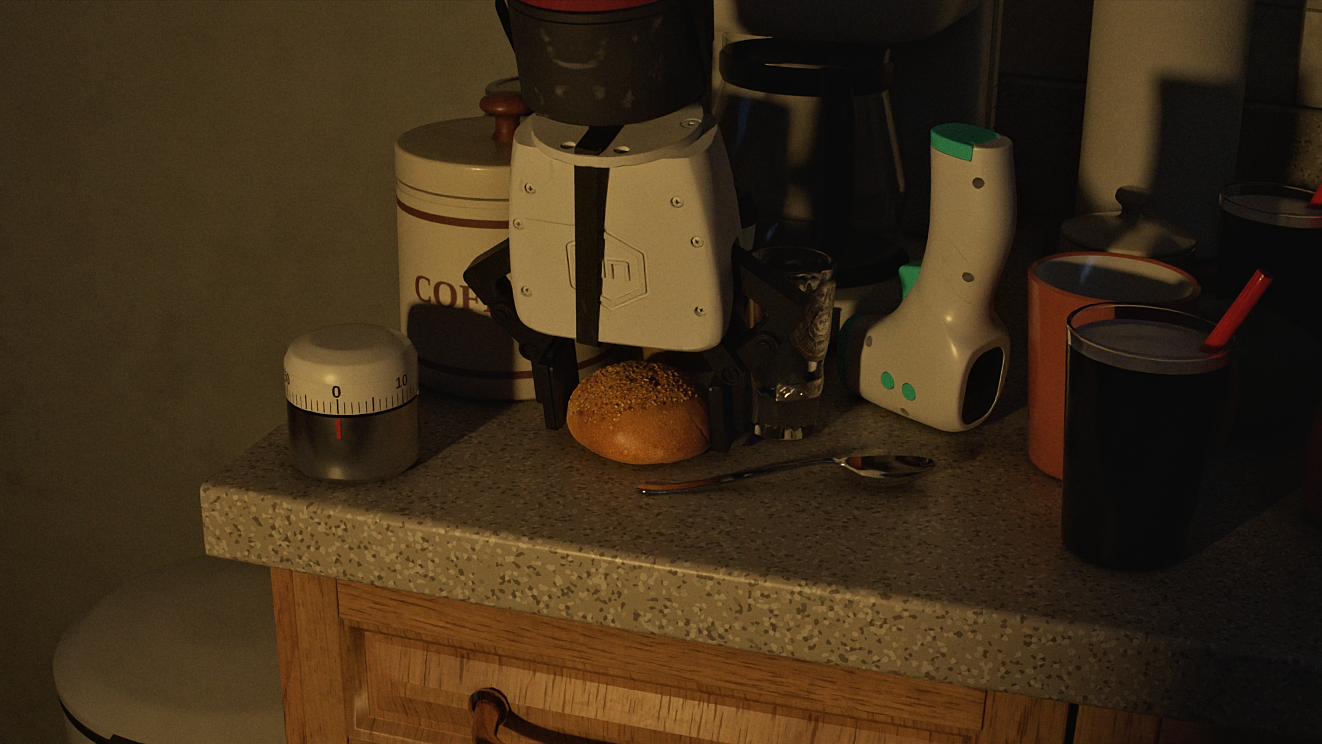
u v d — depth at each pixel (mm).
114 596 1309
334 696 849
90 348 1569
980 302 822
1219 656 668
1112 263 829
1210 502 793
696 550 736
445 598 768
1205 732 718
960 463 828
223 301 1506
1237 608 696
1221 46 1041
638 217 739
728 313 770
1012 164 793
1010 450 844
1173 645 672
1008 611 692
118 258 1523
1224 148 1075
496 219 847
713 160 732
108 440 1602
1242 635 675
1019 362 960
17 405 1621
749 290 772
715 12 916
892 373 860
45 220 1532
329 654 840
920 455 836
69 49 1458
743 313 890
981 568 726
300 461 792
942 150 796
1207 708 678
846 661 718
